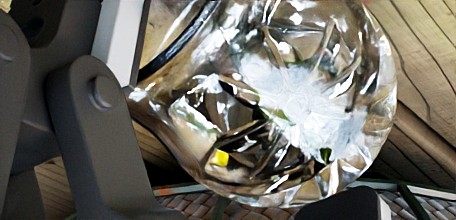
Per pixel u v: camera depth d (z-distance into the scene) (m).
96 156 0.125
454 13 0.239
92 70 0.132
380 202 0.210
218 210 0.264
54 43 0.135
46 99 0.128
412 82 0.274
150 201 0.131
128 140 0.133
